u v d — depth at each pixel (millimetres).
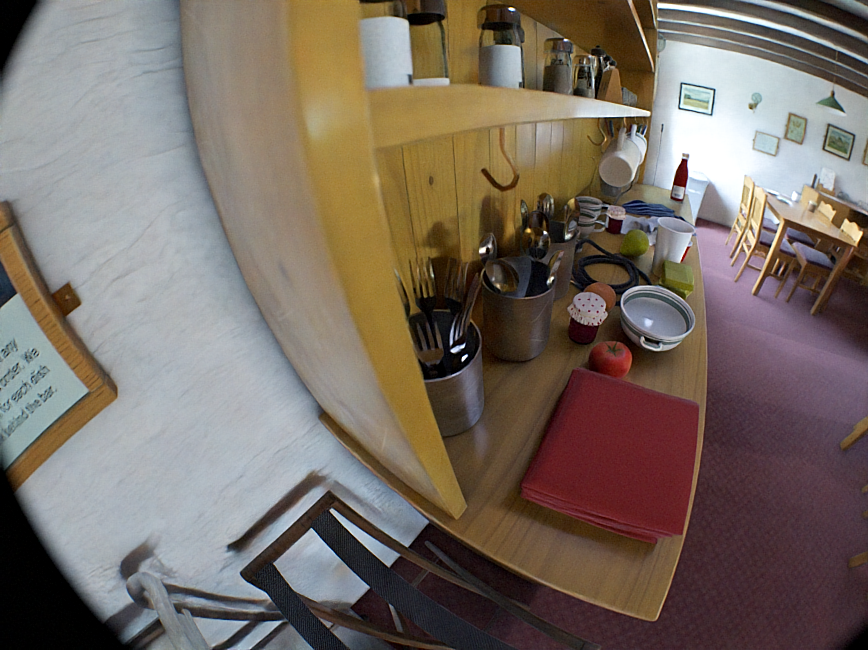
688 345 431
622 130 519
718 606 378
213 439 208
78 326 84
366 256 76
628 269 626
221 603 154
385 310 88
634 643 366
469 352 367
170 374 167
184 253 172
